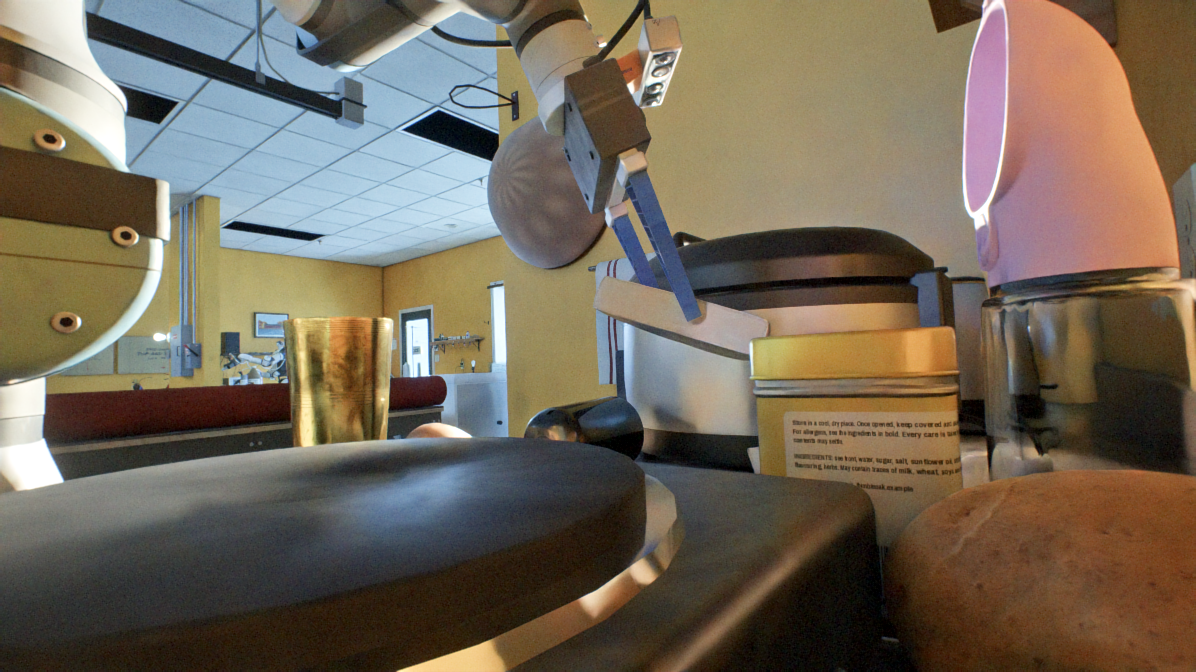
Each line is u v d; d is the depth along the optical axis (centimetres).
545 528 9.8
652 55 39.6
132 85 359.8
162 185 18.7
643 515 13.1
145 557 9.1
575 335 168.8
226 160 488.9
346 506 12.1
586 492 12.5
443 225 737.8
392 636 7.5
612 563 10.1
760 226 132.2
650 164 152.6
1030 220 22.5
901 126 113.5
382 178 550.8
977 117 28.3
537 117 167.3
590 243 162.8
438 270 898.5
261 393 177.4
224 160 488.7
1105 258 20.9
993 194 23.4
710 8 141.7
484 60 347.8
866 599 15.5
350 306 953.1
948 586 13.8
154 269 18.4
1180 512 11.4
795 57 127.6
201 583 7.8
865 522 16.0
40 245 16.0
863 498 16.7
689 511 14.9
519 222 160.6
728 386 48.1
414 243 834.4
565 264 171.9
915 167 111.8
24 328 15.6
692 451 50.8
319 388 32.9
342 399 33.3
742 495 16.4
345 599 7.3
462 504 11.8
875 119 116.7
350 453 20.2
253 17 296.9
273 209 636.6
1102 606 11.2
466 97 394.3
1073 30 21.5
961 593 13.5
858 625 14.7
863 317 45.8
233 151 470.3
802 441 21.2
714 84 140.6
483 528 10.0
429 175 547.9
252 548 9.4
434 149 484.0
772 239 48.6
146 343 725.3
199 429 164.7
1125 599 11.0
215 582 7.9
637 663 7.6
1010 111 21.8
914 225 111.7
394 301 980.0
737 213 136.0
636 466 15.4
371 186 572.7
